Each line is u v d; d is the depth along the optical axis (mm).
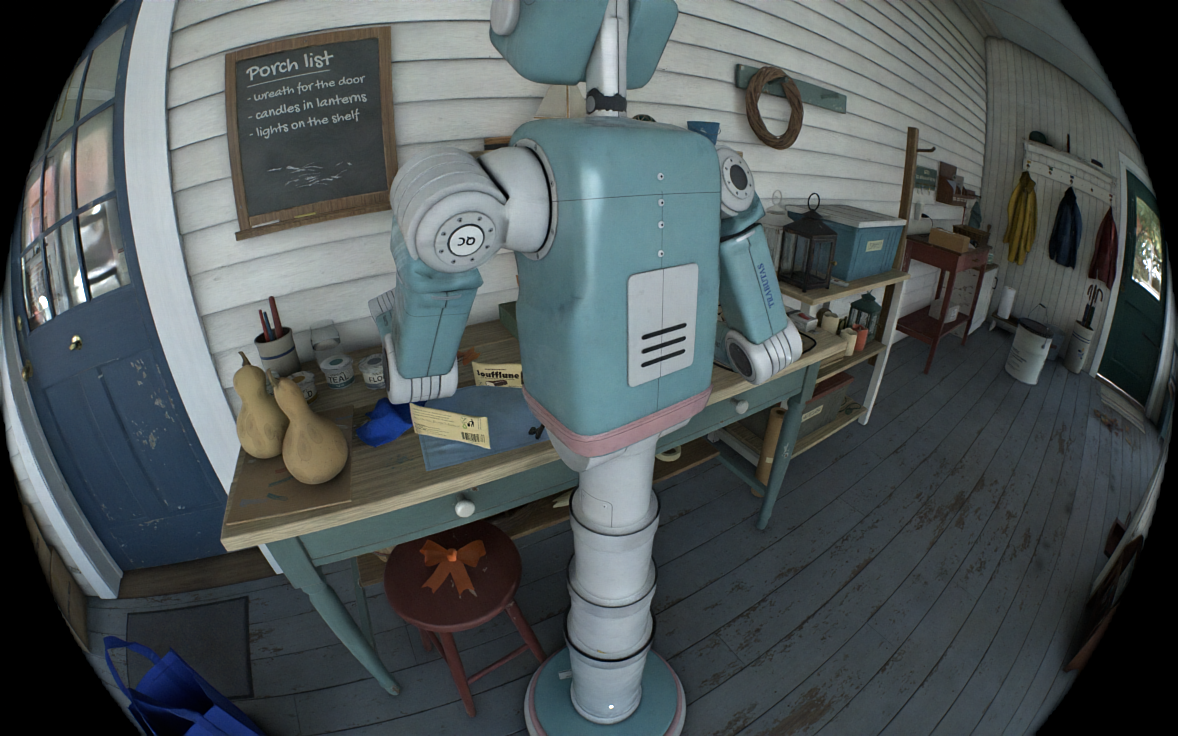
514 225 331
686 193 356
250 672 859
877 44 1652
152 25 478
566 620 723
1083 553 936
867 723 766
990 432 1836
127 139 587
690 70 1277
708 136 1254
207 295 876
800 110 1463
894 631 1013
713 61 1309
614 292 349
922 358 2652
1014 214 2746
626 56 346
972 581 1086
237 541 520
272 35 710
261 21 681
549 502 1392
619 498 492
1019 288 2915
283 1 688
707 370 449
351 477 666
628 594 572
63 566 632
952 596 1061
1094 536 973
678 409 438
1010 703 581
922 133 2139
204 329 901
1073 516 1146
